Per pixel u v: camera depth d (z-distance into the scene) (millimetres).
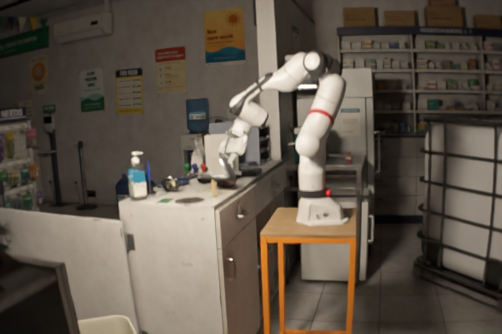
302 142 1702
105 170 5787
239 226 1970
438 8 4094
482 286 2435
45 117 5682
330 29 4689
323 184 1807
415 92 4525
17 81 6060
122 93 5532
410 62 4438
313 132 1713
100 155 5775
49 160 6065
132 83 5468
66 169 5990
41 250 2019
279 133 2941
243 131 2007
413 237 3921
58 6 5435
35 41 5850
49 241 1986
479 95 4278
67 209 5651
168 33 5231
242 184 2146
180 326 1861
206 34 5096
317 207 1788
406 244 3747
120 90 5535
